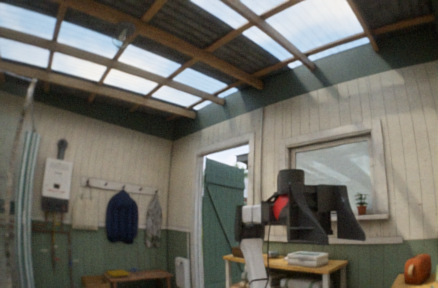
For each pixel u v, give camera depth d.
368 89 1.821
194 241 2.645
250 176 2.303
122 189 2.529
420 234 1.438
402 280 1.140
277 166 2.164
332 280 1.607
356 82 1.888
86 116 2.168
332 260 1.691
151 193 2.896
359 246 1.646
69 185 1.827
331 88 2.006
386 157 1.660
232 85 2.482
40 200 1.581
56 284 1.535
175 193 3.044
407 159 1.576
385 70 1.770
